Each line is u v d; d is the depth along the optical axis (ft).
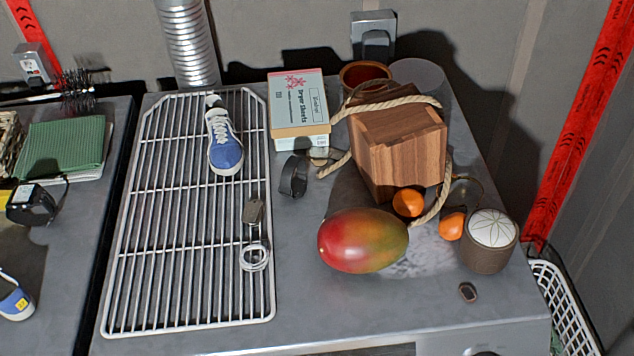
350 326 2.516
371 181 2.968
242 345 2.471
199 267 2.783
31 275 2.790
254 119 3.594
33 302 2.625
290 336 2.493
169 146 3.391
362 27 3.912
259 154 3.356
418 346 2.513
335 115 2.972
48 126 3.462
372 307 2.580
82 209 3.098
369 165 2.875
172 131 3.545
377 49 3.919
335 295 2.635
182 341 2.497
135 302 2.653
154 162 3.346
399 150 2.752
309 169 3.246
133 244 2.905
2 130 3.504
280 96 3.430
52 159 3.252
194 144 3.446
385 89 3.390
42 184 3.231
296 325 2.531
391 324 2.514
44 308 2.649
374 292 2.637
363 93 3.332
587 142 5.048
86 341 2.656
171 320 2.576
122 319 2.590
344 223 2.529
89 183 3.242
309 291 2.656
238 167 3.166
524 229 6.305
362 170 3.112
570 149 5.344
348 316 2.552
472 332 2.510
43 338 2.535
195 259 2.819
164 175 3.214
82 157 3.250
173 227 2.976
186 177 3.242
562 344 5.751
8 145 3.490
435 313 2.543
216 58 3.972
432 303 2.581
